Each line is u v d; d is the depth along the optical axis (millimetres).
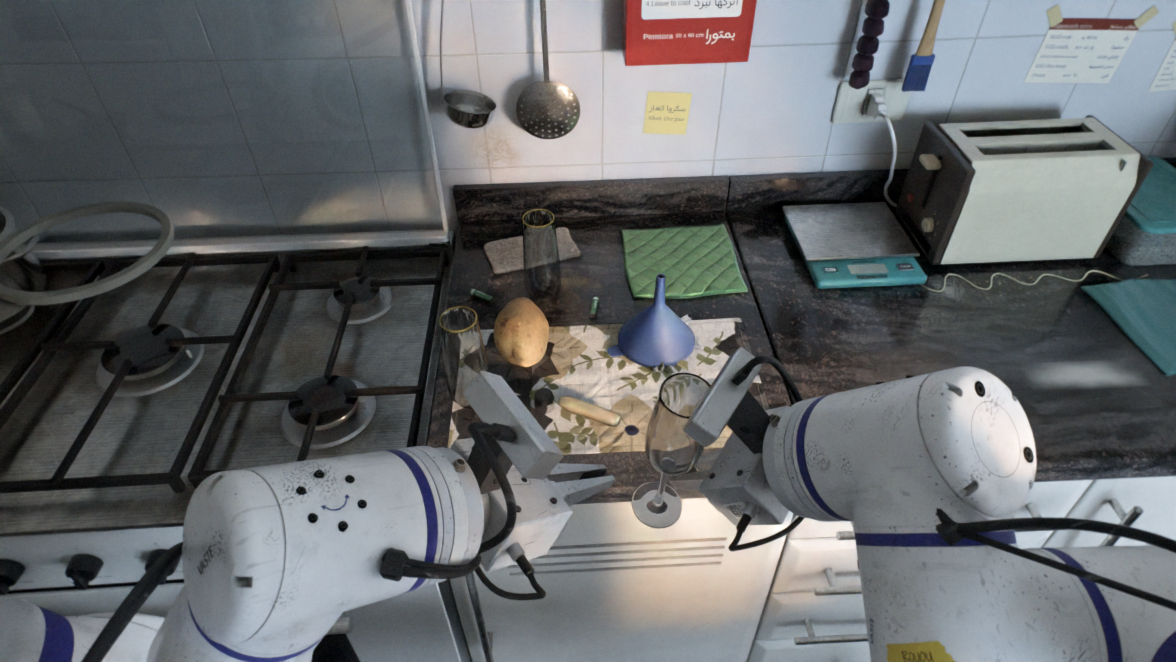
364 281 1219
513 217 1318
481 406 527
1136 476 928
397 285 1203
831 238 1222
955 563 446
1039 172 1096
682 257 1220
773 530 1009
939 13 1084
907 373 1021
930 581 448
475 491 511
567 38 1124
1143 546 491
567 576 1064
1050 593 448
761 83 1192
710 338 1077
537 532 554
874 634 476
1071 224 1151
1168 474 928
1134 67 1212
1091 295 1140
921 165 1211
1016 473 465
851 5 1115
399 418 1032
